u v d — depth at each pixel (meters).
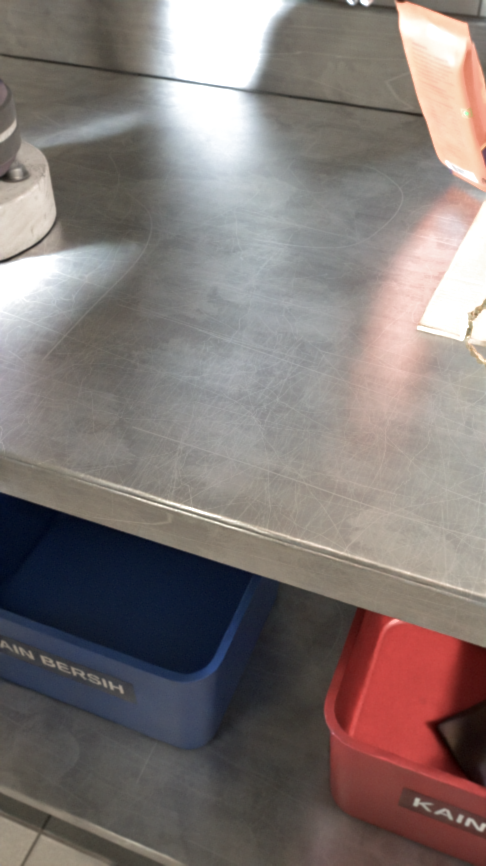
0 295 0.629
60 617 1.228
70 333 0.592
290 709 1.122
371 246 0.682
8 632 1.020
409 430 0.514
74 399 0.537
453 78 0.608
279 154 0.816
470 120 0.638
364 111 0.897
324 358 0.569
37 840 1.186
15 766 1.064
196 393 0.541
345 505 0.467
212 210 0.729
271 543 0.454
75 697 1.092
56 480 0.495
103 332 0.593
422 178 0.775
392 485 0.478
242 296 0.627
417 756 1.067
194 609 1.238
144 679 0.958
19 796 1.045
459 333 0.582
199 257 0.670
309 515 0.461
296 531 0.453
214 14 0.901
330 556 0.444
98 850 1.175
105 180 0.774
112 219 0.718
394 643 1.193
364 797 0.953
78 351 0.576
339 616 1.234
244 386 0.546
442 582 0.427
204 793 1.038
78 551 1.322
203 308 0.615
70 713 1.119
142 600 1.251
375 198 0.745
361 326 0.597
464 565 0.435
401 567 0.434
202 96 0.931
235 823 1.010
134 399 0.537
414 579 0.430
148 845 0.991
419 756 1.067
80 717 1.115
